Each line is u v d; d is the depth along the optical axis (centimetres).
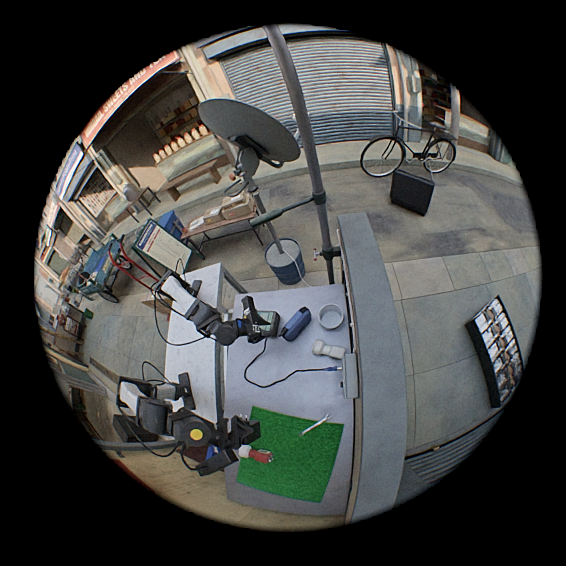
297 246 158.8
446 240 155.7
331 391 60.2
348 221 67.6
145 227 158.9
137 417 23.0
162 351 177.3
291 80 23.4
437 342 114.9
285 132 67.5
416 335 124.3
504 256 117.9
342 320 67.4
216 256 228.8
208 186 328.0
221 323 52.0
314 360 68.1
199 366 77.9
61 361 123.2
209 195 309.9
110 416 137.3
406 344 123.7
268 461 46.0
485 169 178.2
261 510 32.9
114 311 246.4
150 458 52.0
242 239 231.3
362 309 49.9
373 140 175.1
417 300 137.9
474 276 126.7
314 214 221.4
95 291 199.3
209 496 36.8
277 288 181.4
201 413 65.1
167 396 52.4
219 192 306.1
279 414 59.4
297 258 152.9
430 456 59.5
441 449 61.1
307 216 222.5
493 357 75.9
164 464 52.9
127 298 249.5
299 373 66.8
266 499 37.2
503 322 83.5
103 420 132.6
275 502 35.8
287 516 28.9
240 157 89.4
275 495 38.4
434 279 141.3
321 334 72.7
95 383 157.4
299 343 73.1
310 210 227.0
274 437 54.5
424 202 159.5
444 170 214.9
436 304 130.2
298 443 51.5
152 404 24.9
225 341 47.9
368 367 41.6
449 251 148.8
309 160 41.8
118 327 221.6
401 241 171.1
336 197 229.0
